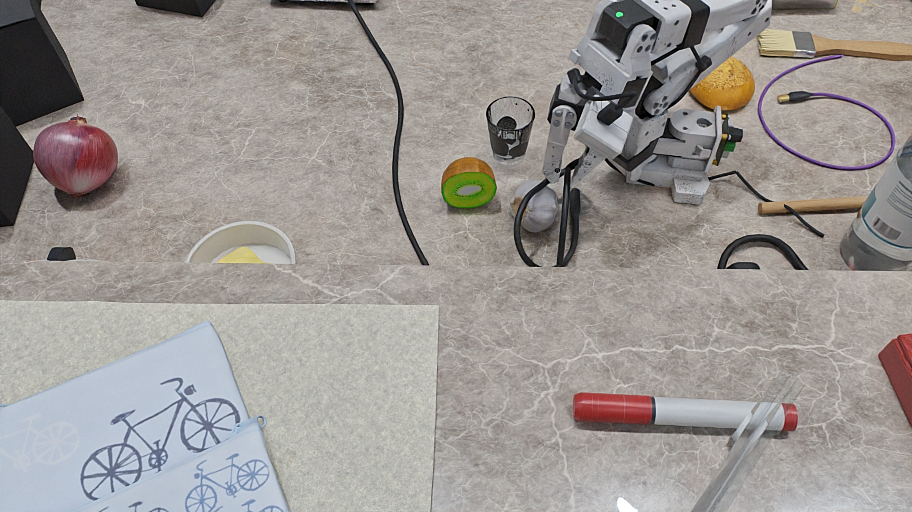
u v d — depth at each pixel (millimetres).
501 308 508
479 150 787
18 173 764
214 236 693
